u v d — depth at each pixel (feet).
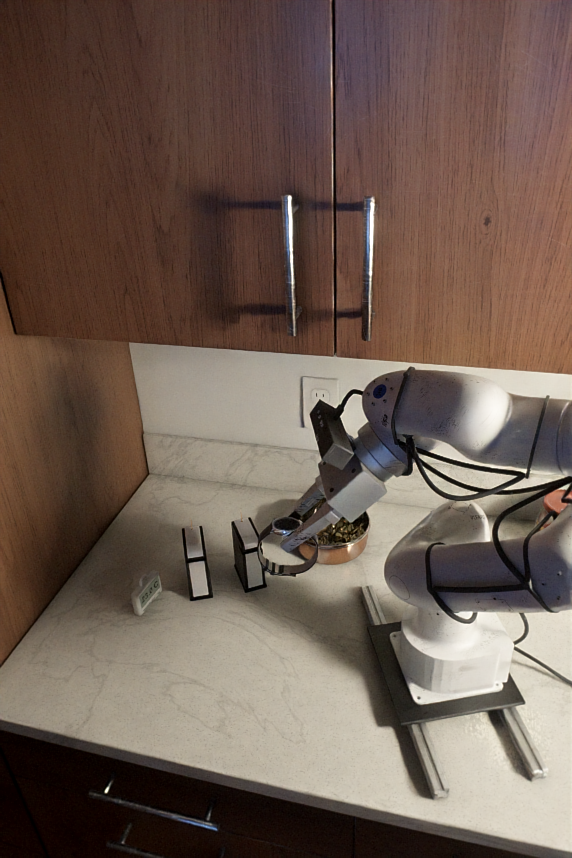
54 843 3.883
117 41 2.461
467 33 2.164
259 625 3.576
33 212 2.909
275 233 2.674
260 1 2.274
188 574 3.659
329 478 2.778
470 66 2.210
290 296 2.638
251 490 4.651
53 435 3.685
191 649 3.452
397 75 2.280
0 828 3.984
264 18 2.298
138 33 2.428
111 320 3.082
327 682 3.239
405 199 2.479
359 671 3.288
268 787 2.815
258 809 3.091
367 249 2.465
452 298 2.618
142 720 3.095
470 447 2.338
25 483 3.480
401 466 2.667
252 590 3.796
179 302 2.943
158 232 2.803
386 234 2.562
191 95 2.491
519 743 2.839
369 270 2.504
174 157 2.626
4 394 3.248
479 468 2.432
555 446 2.190
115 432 4.361
